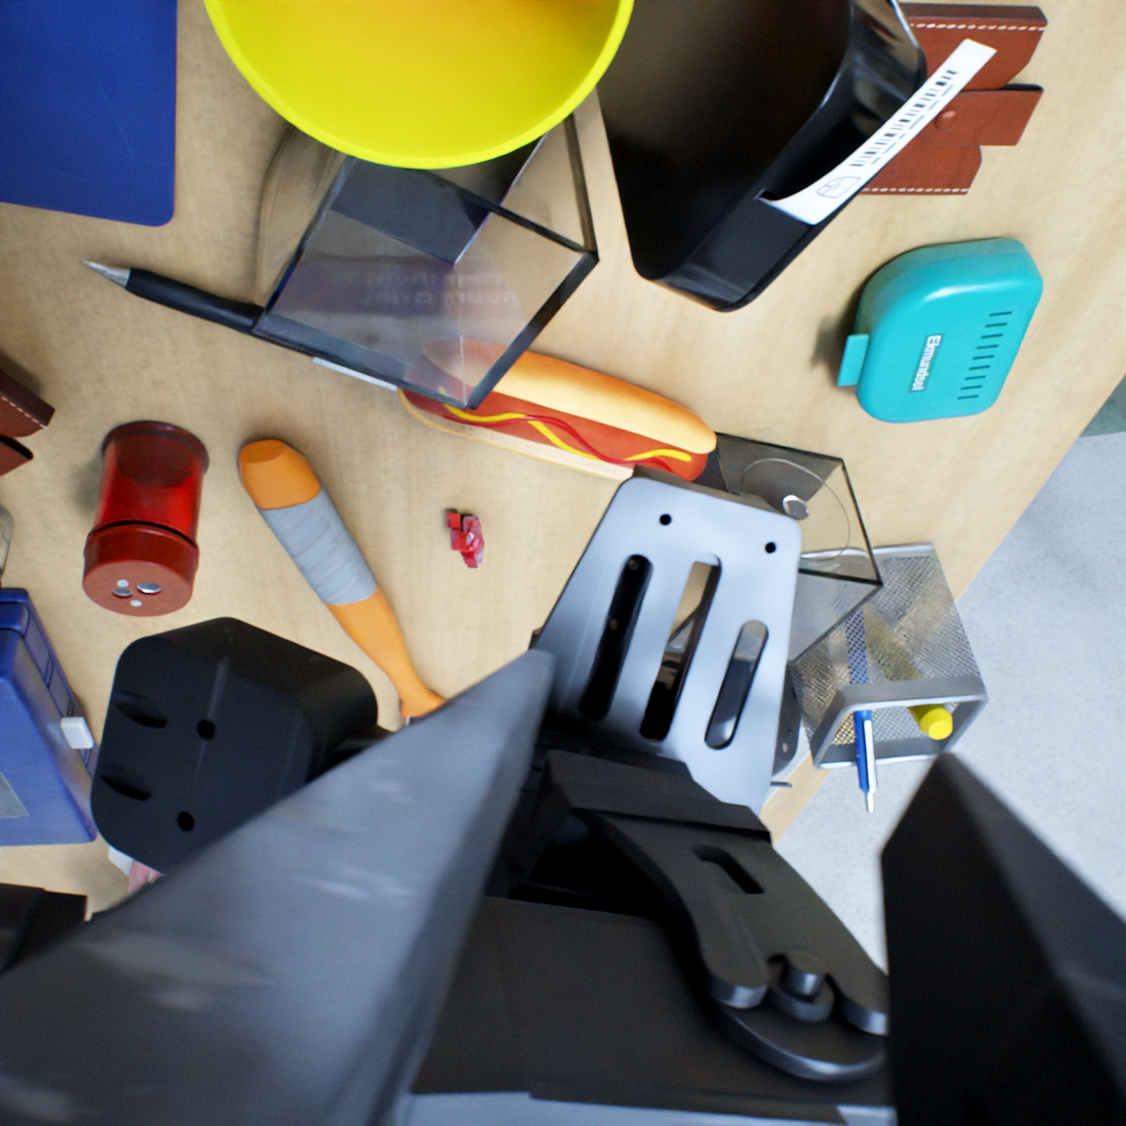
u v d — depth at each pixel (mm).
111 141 353
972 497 574
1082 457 1478
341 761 208
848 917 1091
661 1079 125
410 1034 53
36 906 131
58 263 394
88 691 658
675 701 259
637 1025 134
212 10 199
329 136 223
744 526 234
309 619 613
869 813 1157
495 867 195
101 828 217
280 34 224
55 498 504
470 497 533
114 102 341
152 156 358
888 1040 64
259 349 438
